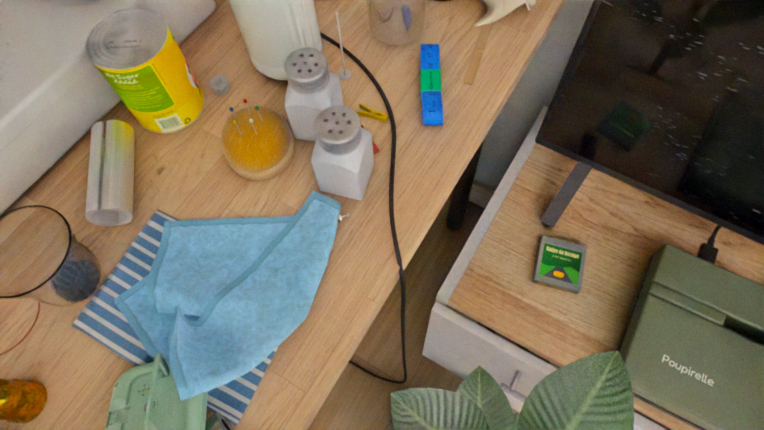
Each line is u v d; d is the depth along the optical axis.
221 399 0.433
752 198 0.638
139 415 0.400
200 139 0.550
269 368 0.445
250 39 0.524
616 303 0.723
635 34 0.542
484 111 0.555
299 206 0.512
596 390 0.379
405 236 0.495
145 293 0.473
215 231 0.500
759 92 0.521
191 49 0.605
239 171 0.514
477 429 0.439
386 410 1.120
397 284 1.242
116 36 0.480
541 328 0.711
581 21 0.739
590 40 0.577
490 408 0.588
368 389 1.140
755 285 0.669
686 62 0.537
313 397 0.434
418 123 0.551
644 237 0.764
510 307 0.725
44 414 0.434
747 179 0.618
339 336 0.455
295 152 0.539
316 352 0.450
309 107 0.488
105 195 0.481
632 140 0.666
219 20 0.624
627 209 0.785
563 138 0.734
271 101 0.569
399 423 0.411
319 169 0.474
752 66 0.503
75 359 0.453
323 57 0.470
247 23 0.502
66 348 0.458
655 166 0.682
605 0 0.529
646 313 0.658
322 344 0.453
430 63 0.564
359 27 0.613
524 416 0.395
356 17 0.620
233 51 0.602
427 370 1.154
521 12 0.616
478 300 0.730
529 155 0.831
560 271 0.731
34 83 0.480
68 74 0.494
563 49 0.796
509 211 0.789
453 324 0.747
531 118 0.964
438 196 0.512
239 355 0.431
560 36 0.779
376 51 0.596
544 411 0.390
